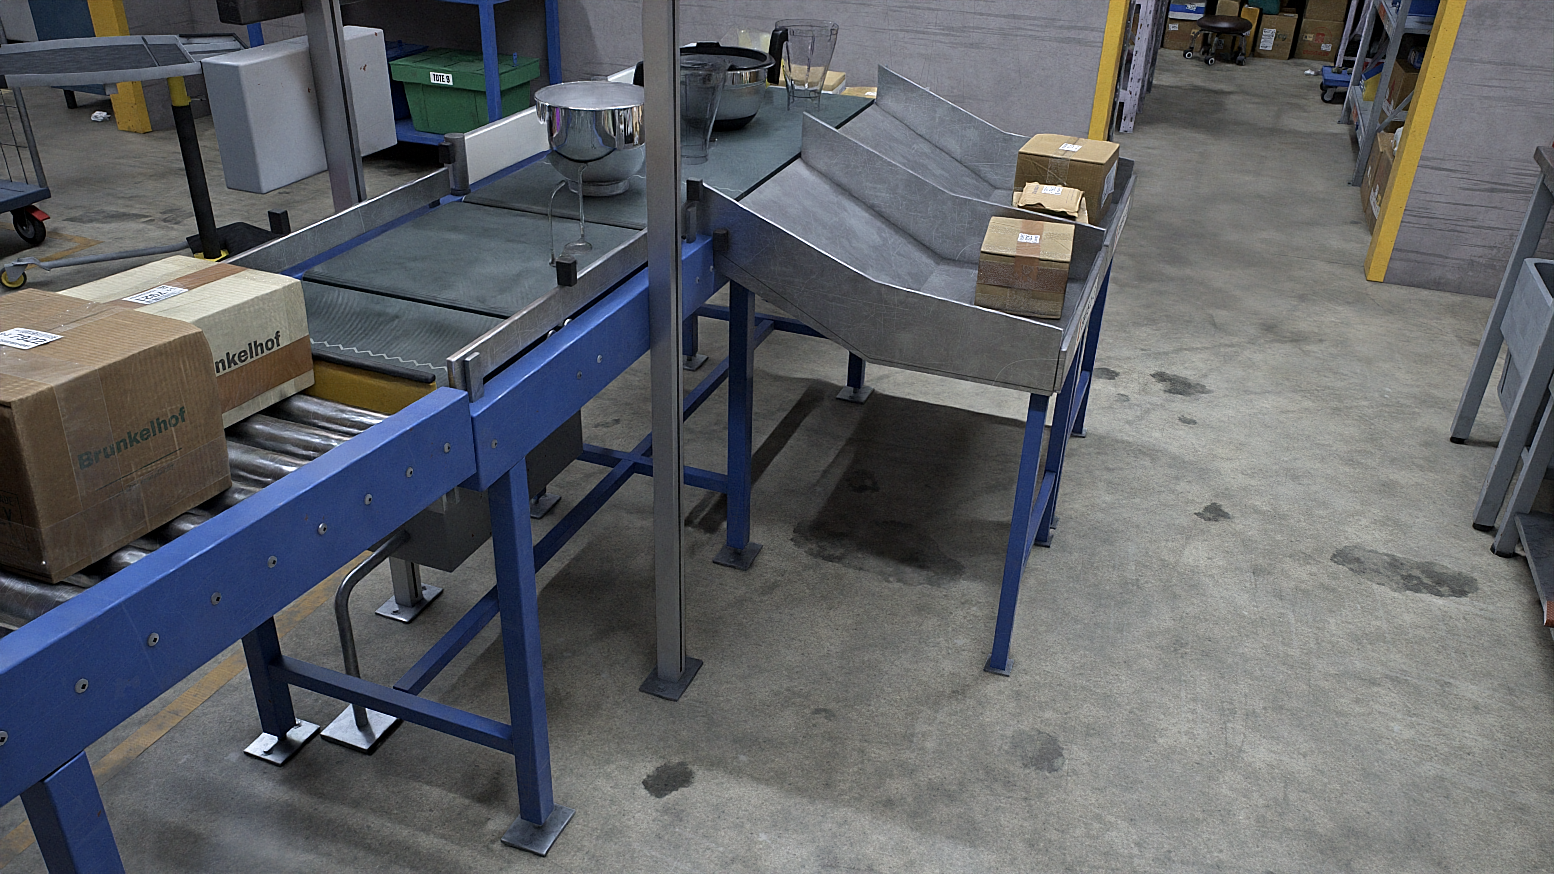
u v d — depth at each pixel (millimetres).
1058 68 4275
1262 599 2508
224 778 1979
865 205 2504
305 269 1860
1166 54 7886
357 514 1268
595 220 2117
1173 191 5119
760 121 2758
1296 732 2151
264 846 1856
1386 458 3068
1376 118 5112
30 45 3534
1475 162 3934
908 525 2721
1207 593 2521
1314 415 3273
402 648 2286
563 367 1636
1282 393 3389
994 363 1972
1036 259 2177
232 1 1730
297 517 1179
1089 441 3103
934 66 4431
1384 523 2789
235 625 1127
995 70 4357
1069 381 2474
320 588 2446
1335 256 4435
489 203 2184
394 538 2067
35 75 3170
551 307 1630
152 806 1922
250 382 1380
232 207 4569
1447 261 4096
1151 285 4117
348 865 1828
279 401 1451
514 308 1736
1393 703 2229
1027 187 2544
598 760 2038
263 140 1824
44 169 4923
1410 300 4059
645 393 3275
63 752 968
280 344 1415
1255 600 2504
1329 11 7709
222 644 1115
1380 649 2371
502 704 2155
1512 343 2816
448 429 1400
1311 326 3832
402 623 2353
